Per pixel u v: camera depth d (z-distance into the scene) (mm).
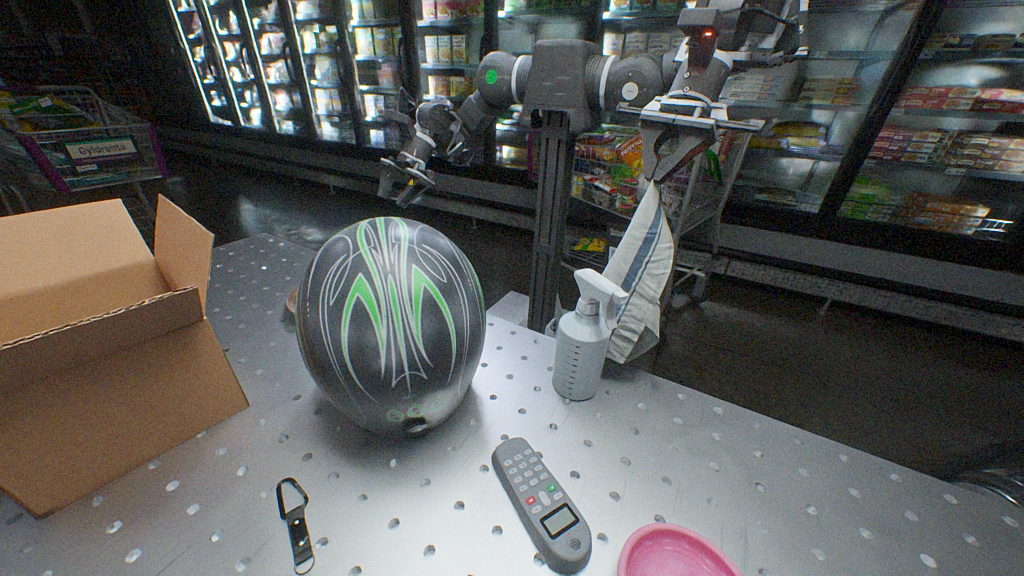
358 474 436
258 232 2966
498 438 485
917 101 1700
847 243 2077
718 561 346
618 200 1741
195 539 370
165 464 439
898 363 1749
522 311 1229
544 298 996
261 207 3516
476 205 3080
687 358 1742
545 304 991
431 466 447
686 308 2131
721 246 2312
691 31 370
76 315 527
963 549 380
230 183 4239
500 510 404
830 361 1750
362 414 414
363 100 3630
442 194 3246
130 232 561
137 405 413
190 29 4236
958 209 1905
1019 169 1634
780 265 2170
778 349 1820
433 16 2857
